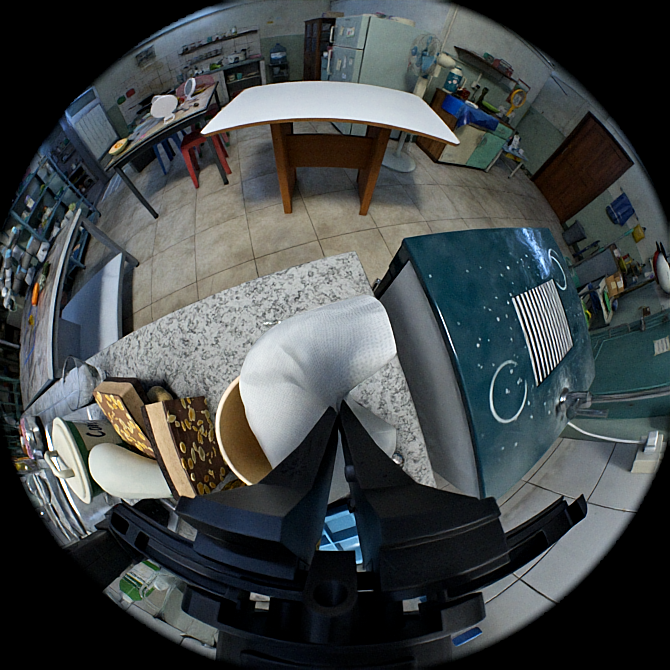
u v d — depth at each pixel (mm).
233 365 259
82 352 735
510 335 209
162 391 218
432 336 235
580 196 1127
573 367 213
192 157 1167
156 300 1088
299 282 287
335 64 792
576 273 1205
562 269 253
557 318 226
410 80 809
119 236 1161
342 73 833
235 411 175
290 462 61
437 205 1394
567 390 196
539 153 1371
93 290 824
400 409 264
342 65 749
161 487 153
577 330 229
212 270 1154
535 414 192
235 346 264
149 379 241
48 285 297
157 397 207
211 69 885
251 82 1629
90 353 746
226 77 1305
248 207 1261
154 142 608
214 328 266
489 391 193
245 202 1270
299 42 971
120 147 446
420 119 556
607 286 621
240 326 269
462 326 204
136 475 135
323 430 79
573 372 211
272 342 151
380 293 354
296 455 65
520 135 1461
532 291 229
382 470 56
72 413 191
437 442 286
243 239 1207
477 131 1029
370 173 939
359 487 52
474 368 197
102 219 1192
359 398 263
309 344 126
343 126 1355
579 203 1210
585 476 140
